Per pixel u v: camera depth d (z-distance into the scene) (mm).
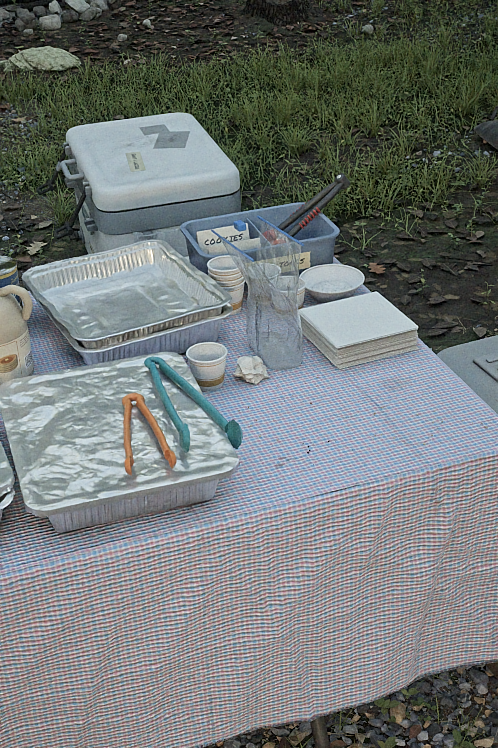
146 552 1481
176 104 5434
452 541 1665
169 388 1659
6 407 1633
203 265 2037
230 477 1582
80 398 1643
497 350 2108
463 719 2170
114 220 3433
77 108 5413
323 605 1626
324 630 1652
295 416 1706
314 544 1566
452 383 1766
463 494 1620
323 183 4374
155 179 3449
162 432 1528
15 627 1472
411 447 1624
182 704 1640
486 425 1664
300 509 1534
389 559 1633
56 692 1546
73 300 1983
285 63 5908
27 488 1462
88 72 5885
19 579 1436
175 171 3509
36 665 1510
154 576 1502
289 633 1626
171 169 3526
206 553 1513
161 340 1828
